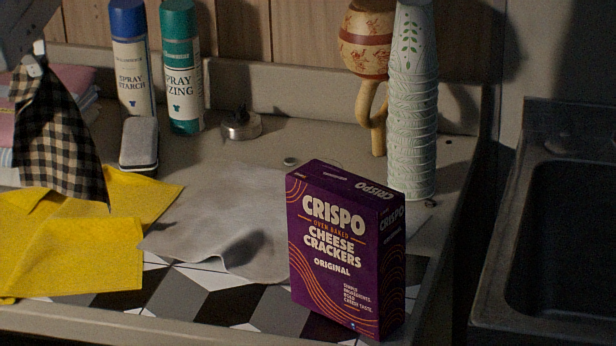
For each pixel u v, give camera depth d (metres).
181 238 1.966
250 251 1.928
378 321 1.711
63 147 1.642
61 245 1.961
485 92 2.215
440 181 2.106
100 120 2.332
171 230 1.989
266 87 2.302
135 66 2.215
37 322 1.828
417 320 1.779
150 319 1.799
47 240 1.963
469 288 2.431
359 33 2.025
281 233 1.972
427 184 2.049
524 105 2.187
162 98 2.376
